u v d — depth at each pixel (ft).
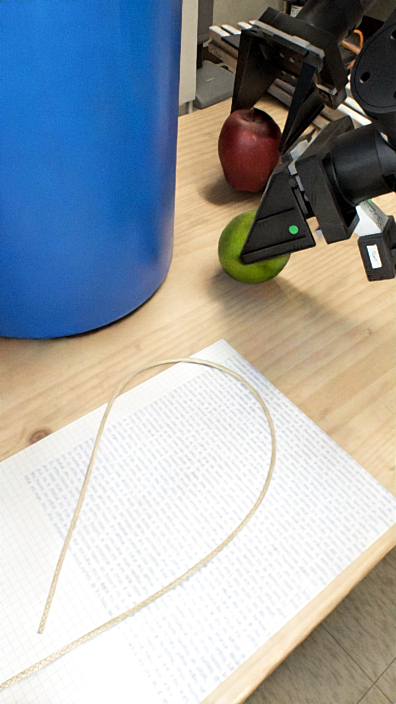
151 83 1.215
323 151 1.329
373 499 1.277
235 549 1.186
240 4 9.088
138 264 1.544
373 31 10.562
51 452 1.337
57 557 1.162
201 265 1.853
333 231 1.386
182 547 1.185
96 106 1.133
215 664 1.033
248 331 1.644
